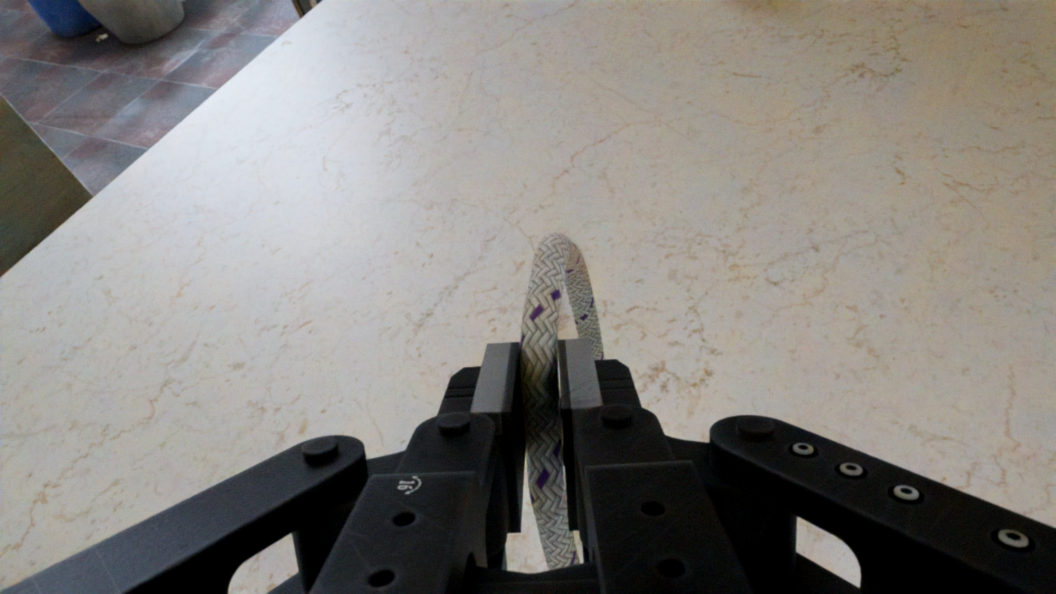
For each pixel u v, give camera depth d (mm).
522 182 742
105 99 2928
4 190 1569
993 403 484
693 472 73
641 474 73
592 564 70
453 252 692
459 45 961
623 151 742
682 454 96
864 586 73
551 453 134
